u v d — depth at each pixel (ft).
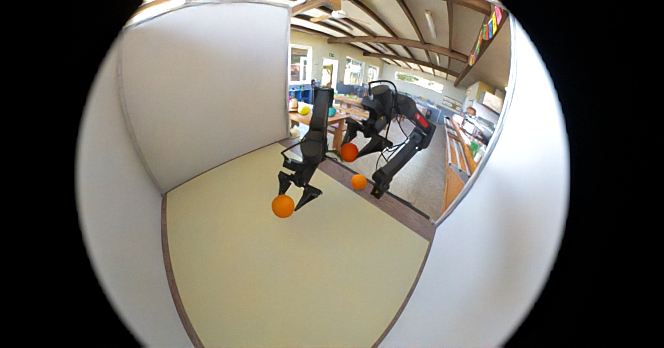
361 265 1.348
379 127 1.228
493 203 0.600
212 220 1.580
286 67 2.504
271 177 2.379
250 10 1.258
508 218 0.361
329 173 2.578
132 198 0.733
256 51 1.920
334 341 0.719
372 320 0.870
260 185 2.207
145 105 0.919
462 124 11.790
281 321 0.844
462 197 1.277
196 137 1.960
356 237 1.626
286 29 1.961
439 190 6.603
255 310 0.882
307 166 1.492
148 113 1.027
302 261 1.361
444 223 1.496
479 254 0.504
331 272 1.284
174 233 1.256
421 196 6.179
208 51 1.318
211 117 2.022
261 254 1.363
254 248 1.404
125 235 0.406
